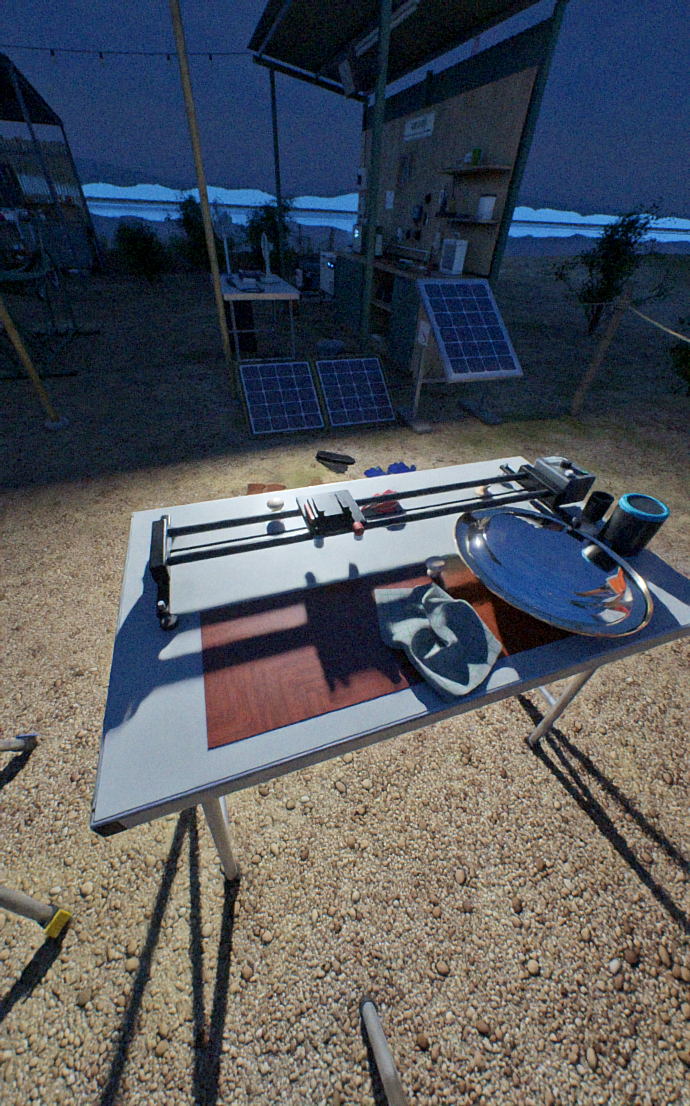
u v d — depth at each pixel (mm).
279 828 995
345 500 682
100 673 1301
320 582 668
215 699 502
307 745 464
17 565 1664
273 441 2646
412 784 1084
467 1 2759
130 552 706
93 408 2943
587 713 1262
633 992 806
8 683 1261
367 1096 698
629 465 2587
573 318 6545
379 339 4402
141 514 794
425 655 557
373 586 665
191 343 4424
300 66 4459
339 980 802
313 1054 731
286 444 2620
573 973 823
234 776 436
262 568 689
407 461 2507
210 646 562
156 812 422
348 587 661
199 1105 684
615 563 662
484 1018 772
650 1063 738
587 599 568
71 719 1182
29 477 2187
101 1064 713
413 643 553
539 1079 720
